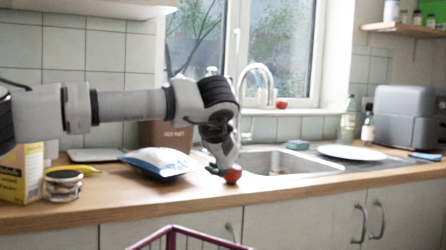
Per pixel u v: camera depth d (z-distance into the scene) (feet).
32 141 1.711
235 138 4.946
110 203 2.710
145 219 2.836
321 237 3.656
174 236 2.408
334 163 4.316
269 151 5.053
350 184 3.628
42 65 4.160
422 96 5.103
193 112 1.917
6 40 3.974
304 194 3.386
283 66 6.411
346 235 3.809
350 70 6.130
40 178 2.714
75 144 4.418
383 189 3.966
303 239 3.555
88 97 1.793
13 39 4.001
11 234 2.445
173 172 3.178
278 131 5.651
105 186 3.117
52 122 1.718
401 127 5.375
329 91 6.530
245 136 5.010
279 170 4.913
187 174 3.614
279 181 3.479
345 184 3.598
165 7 3.613
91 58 4.370
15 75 4.055
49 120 1.708
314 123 5.937
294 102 6.508
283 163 5.027
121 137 4.642
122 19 4.473
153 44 4.663
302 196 3.378
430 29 5.914
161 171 3.134
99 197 2.832
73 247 2.631
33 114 1.667
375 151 4.899
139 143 4.546
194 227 3.026
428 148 5.137
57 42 4.193
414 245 4.357
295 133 5.797
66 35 4.223
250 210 3.241
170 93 1.904
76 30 4.261
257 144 5.455
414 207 4.253
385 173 3.936
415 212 4.275
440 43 6.944
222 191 3.110
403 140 5.349
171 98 1.894
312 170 4.547
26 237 2.488
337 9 6.339
